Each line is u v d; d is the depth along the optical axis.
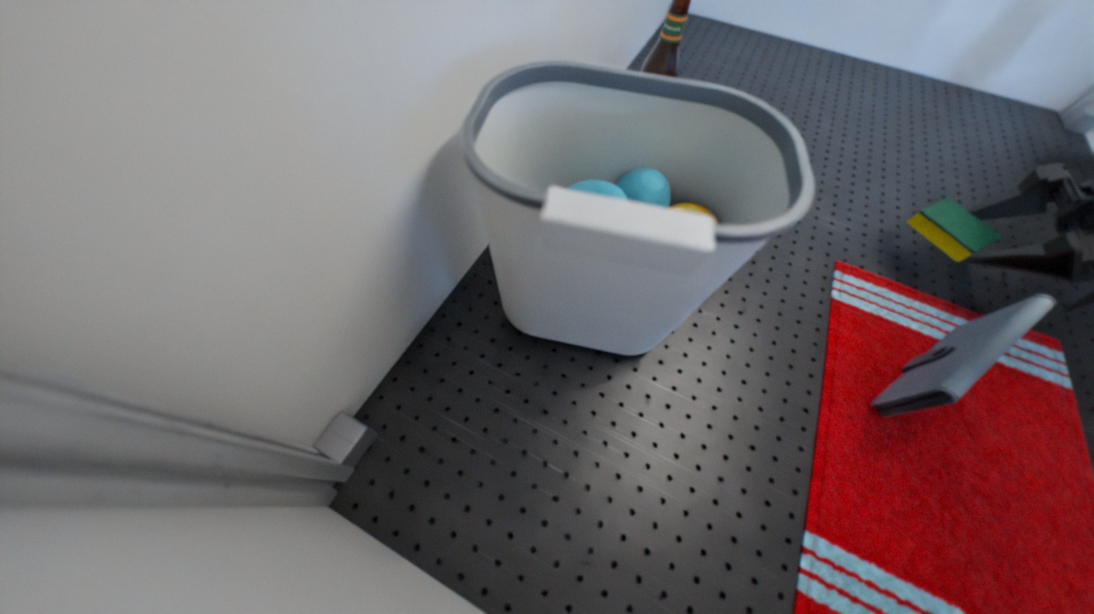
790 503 0.378
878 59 0.862
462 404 0.414
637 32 0.757
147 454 0.174
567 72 0.307
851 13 0.824
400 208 0.322
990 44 0.767
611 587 0.336
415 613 0.244
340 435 0.358
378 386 0.420
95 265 0.157
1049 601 0.343
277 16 0.178
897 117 0.753
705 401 0.429
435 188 0.356
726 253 0.240
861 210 0.607
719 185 0.348
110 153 0.147
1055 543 0.368
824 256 0.552
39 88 0.125
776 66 0.836
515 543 0.350
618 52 0.699
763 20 0.902
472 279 0.501
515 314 0.408
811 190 0.237
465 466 0.382
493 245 0.315
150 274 0.177
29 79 0.122
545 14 0.400
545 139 0.361
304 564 0.222
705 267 0.255
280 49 0.185
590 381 0.435
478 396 0.420
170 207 0.172
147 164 0.158
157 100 0.153
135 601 0.129
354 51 0.221
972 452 0.410
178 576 0.152
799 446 0.409
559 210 0.200
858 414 0.426
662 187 0.337
